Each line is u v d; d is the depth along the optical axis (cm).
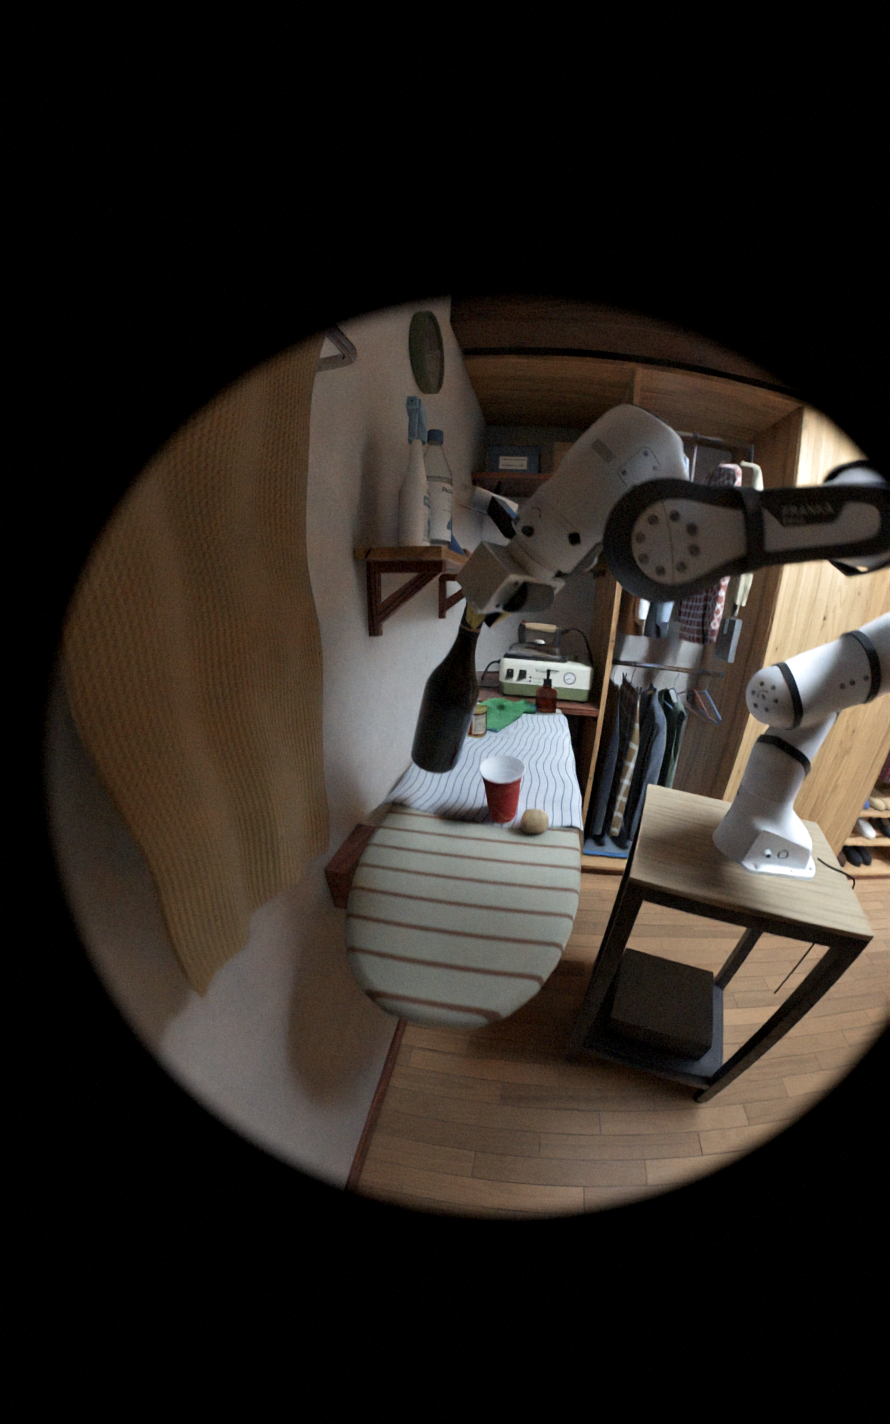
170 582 16.2
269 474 22.5
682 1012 87.7
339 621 55.2
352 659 61.4
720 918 57.0
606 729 165.2
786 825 59.6
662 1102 82.3
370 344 43.4
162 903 17.9
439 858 56.8
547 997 116.4
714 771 156.7
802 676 47.2
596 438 27.6
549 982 122.0
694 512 22.5
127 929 22.4
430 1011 34.1
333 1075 57.4
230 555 20.1
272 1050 40.6
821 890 56.4
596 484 29.5
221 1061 30.9
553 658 144.0
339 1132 57.0
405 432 64.9
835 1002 104.2
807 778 139.1
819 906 52.8
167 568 15.8
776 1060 89.0
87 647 12.2
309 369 22.1
